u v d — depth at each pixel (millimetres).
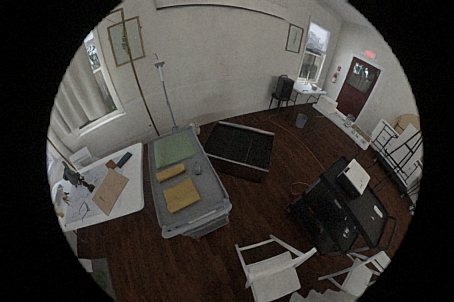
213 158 1593
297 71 2563
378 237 447
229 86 2206
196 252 1111
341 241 748
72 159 910
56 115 545
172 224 569
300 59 2315
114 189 766
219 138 1807
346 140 2517
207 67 1762
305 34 1818
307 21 1563
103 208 640
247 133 1896
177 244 1143
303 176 1814
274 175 1820
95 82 805
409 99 992
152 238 1136
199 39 1369
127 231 1116
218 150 1715
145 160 1888
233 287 878
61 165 891
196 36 1316
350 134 1451
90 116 957
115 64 1003
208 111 2404
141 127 1902
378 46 1156
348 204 664
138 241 1072
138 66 1226
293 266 728
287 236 1250
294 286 603
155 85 1565
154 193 688
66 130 756
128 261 871
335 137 2547
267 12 1243
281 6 1181
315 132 2595
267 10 1213
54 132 754
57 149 774
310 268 959
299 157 2069
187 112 2198
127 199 739
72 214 499
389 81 1359
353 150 2289
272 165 1939
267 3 1110
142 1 586
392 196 1404
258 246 1187
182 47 1355
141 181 874
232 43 1607
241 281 925
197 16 1087
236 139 1888
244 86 2342
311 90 2506
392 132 1615
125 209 686
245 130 1948
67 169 600
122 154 1023
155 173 794
